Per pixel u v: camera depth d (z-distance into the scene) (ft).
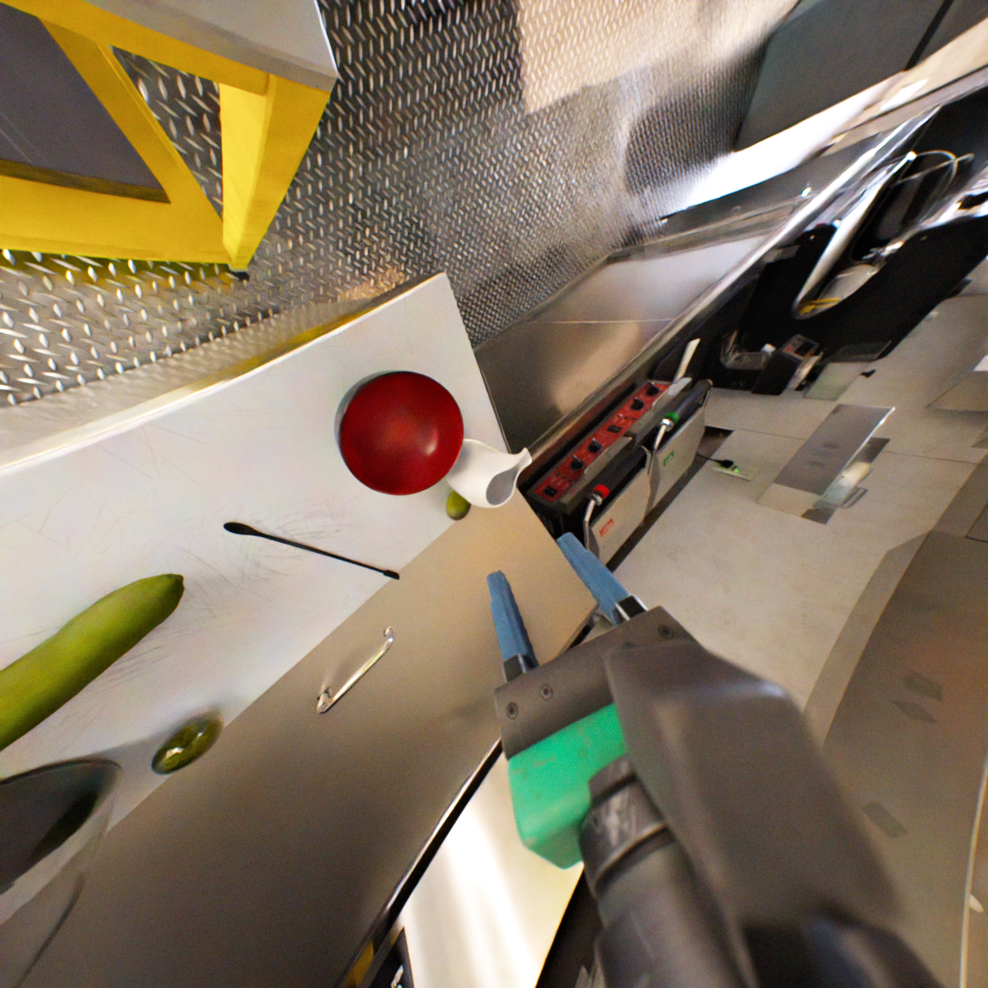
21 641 0.666
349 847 1.298
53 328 2.349
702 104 5.501
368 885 1.350
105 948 1.034
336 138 2.758
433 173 3.280
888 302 3.186
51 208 1.819
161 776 0.999
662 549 2.895
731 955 0.170
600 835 0.227
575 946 1.200
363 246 3.129
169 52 0.484
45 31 1.543
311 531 0.914
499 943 1.270
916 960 0.189
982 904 1.605
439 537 1.345
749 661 2.193
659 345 2.617
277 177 0.832
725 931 0.164
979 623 1.860
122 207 1.910
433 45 2.968
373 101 2.829
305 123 0.615
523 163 3.857
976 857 1.661
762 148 7.351
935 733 1.655
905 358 3.591
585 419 2.339
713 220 4.777
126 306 2.454
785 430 3.401
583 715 0.291
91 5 0.435
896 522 2.539
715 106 5.732
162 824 1.041
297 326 1.414
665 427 2.004
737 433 3.572
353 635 1.217
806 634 2.214
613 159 4.741
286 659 1.085
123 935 1.045
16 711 0.625
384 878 1.378
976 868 1.647
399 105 2.941
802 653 2.157
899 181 3.427
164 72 2.252
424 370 0.913
